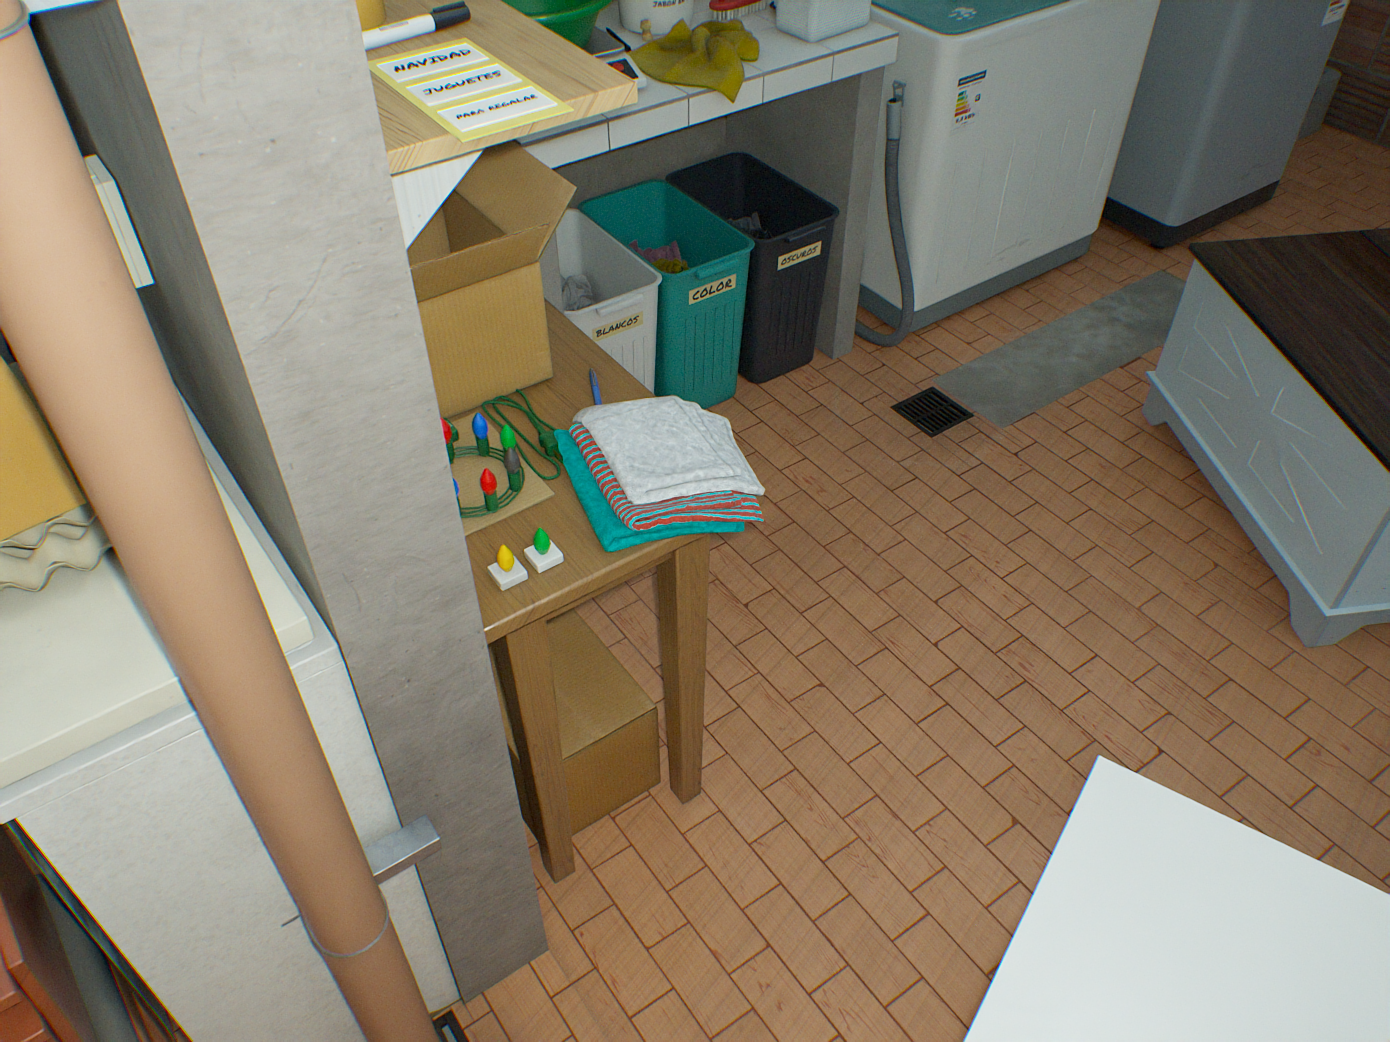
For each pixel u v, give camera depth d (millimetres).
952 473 2598
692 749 1855
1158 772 2002
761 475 2595
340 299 894
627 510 1361
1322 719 2085
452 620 1191
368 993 1318
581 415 1501
